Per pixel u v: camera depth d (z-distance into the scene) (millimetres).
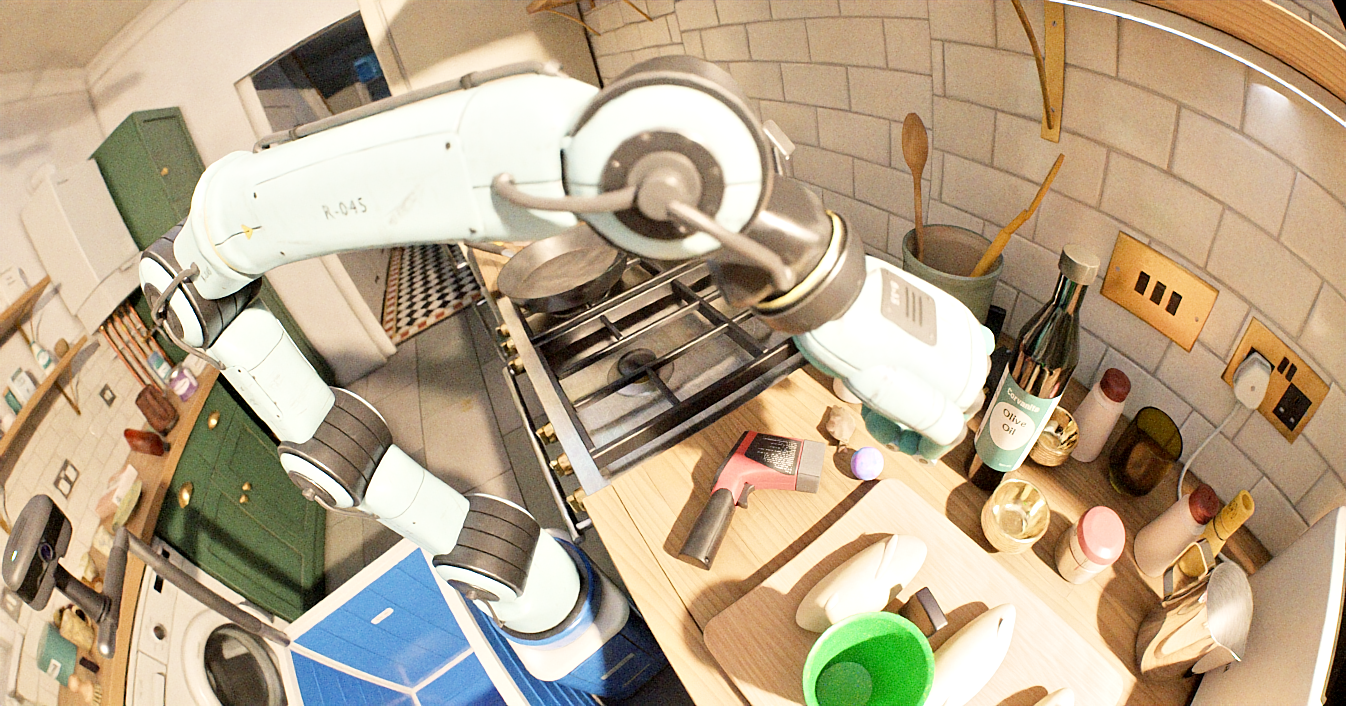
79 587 171
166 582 613
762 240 164
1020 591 250
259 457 1373
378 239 191
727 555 399
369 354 2568
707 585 380
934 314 196
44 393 510
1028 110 318
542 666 572
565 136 152
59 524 165
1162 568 175
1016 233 416
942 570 298
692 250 165
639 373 599
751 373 559
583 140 141
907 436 238
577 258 896
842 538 357
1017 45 284
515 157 153
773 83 686
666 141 133
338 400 408
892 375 189
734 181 142
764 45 646
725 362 627
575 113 150
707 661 322
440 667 931
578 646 591
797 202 174
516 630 572
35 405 450
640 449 547
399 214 177
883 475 413
